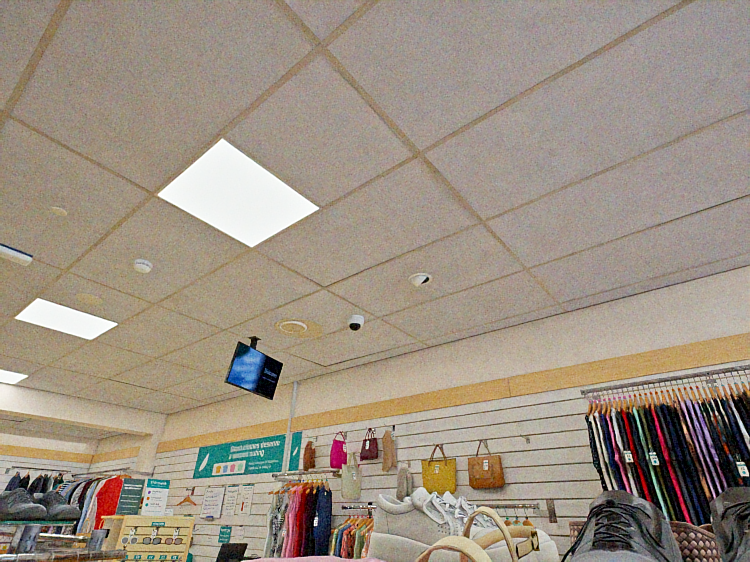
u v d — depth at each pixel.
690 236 2.280
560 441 2.766
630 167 1.855
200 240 2.396
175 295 2.993
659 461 2.062
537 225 2.224
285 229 2.286
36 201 2.130
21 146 1.817
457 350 3.584
